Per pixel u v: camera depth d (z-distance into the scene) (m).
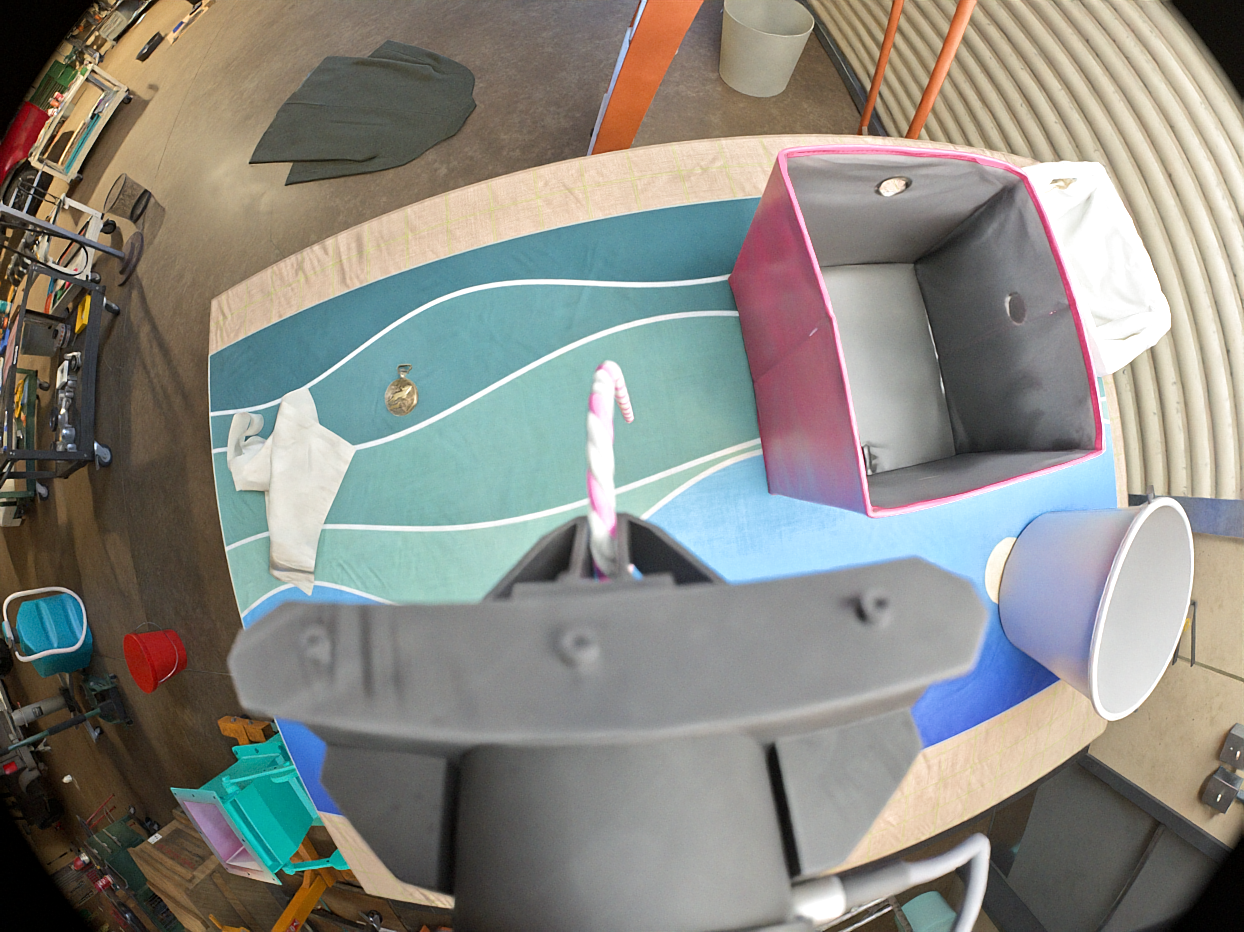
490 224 0.594
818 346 0.342
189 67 1.540
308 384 0.601
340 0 1.492
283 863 0.789
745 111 1.431
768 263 0.406
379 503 0.597
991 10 0.553
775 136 0.582
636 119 0.795
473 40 1.462
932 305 0.543
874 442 0.567
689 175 0.586
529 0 1.456
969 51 0.739
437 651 0.059
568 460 0.589
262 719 1.486
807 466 0.419
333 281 0.601
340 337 0.599
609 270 0.588
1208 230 0.296
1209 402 0.419
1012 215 0.341
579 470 0.589
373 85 1.461
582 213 0.590
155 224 1.519
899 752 0.070
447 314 0.594
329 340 0.600
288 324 0.602
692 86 1.436
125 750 1.542
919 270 0.549
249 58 1.511
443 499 0.594
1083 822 0.788
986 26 0.612
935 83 0.507
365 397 0.597
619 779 0.058
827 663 0.054
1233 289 0.281
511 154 1.454
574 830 0.052
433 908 0.601
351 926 1.198
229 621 1.489
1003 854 1.207
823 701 0.050
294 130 1.475
